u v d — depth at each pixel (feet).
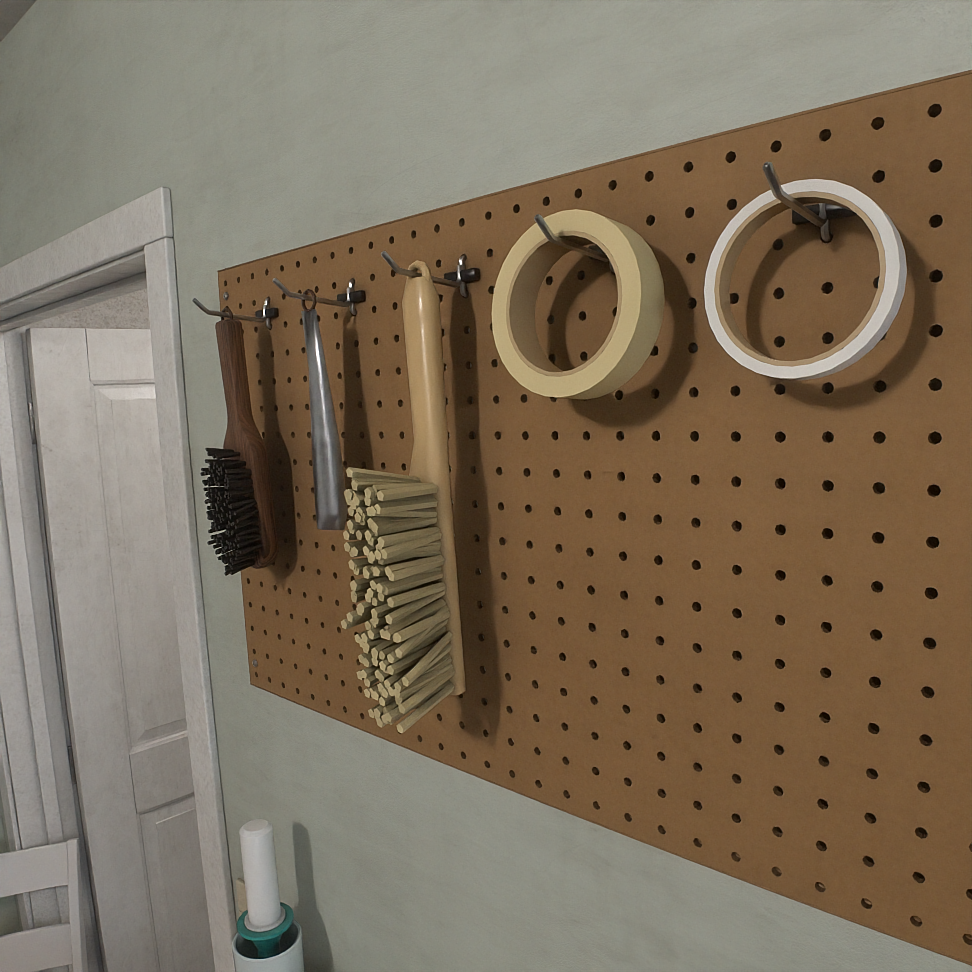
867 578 1.292
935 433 1.264
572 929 1.929
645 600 1.593
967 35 1.163
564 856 1.920
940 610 1.220
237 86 2.505
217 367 2.774
